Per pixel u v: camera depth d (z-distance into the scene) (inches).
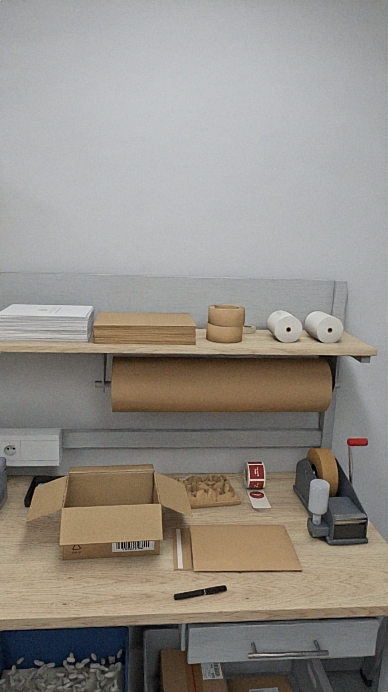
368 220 72.05
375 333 75.68
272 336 67.35
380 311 75.03
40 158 66.69
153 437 73.93
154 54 65.25
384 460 80.22
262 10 65.24
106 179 67.93
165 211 69.44
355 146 69.77
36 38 63.73
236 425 76.87
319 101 68.15
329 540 60.72
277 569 55.91
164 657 71.27
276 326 63.55
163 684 67.10
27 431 70.87
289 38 66.20
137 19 64.24
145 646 71.21
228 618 50.26
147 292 69.85
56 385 73.23
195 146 68.01
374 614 51.63
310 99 68.00
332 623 53.10
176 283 69.93
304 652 51.63
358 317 74.93
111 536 53.88
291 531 63.50
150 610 49.82
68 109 65.74
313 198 70.76
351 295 74.14
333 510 62.24
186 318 65.33
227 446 75.20
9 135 65.80
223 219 70.32
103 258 70.05
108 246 69.77
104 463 76.35
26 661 71.97
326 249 72.41
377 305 74.79
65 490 59.33
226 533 61.24
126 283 69.35
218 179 69.15
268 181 69.76
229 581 54.23
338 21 66.27
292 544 60.91
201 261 71.27
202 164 68.57
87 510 55.42
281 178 69.83
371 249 72.97
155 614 49.47
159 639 74.33
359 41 67.00
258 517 66.31
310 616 51.03
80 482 63.28
